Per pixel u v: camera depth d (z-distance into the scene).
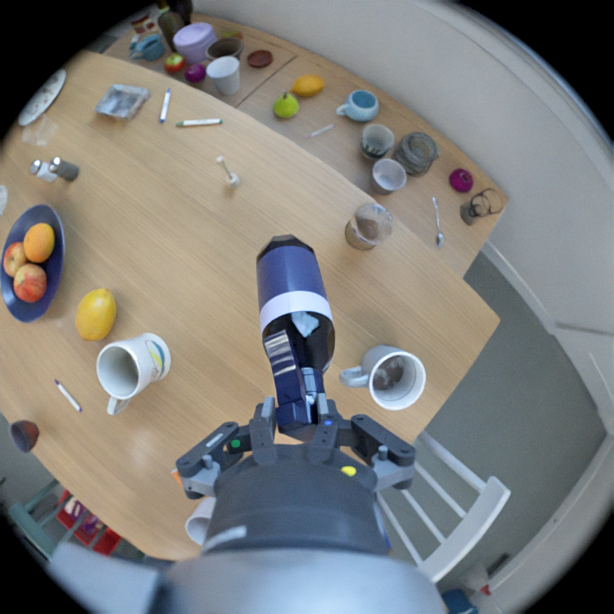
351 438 0.206
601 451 1.384
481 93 0.541
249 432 0.207
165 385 0.532
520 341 1.321
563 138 0.450
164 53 0.730
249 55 0.723
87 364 0.524
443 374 0.545
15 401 0.525
